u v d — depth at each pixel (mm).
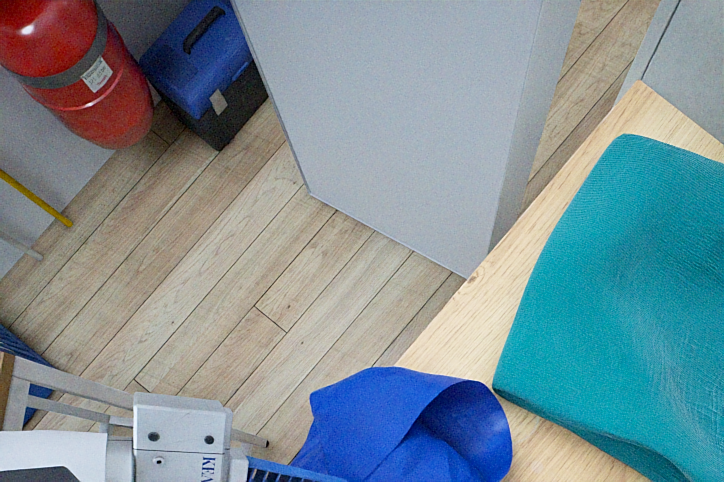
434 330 428
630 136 397
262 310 1328
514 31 623
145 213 1342
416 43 716
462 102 774
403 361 427
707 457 372
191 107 1186
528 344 398
